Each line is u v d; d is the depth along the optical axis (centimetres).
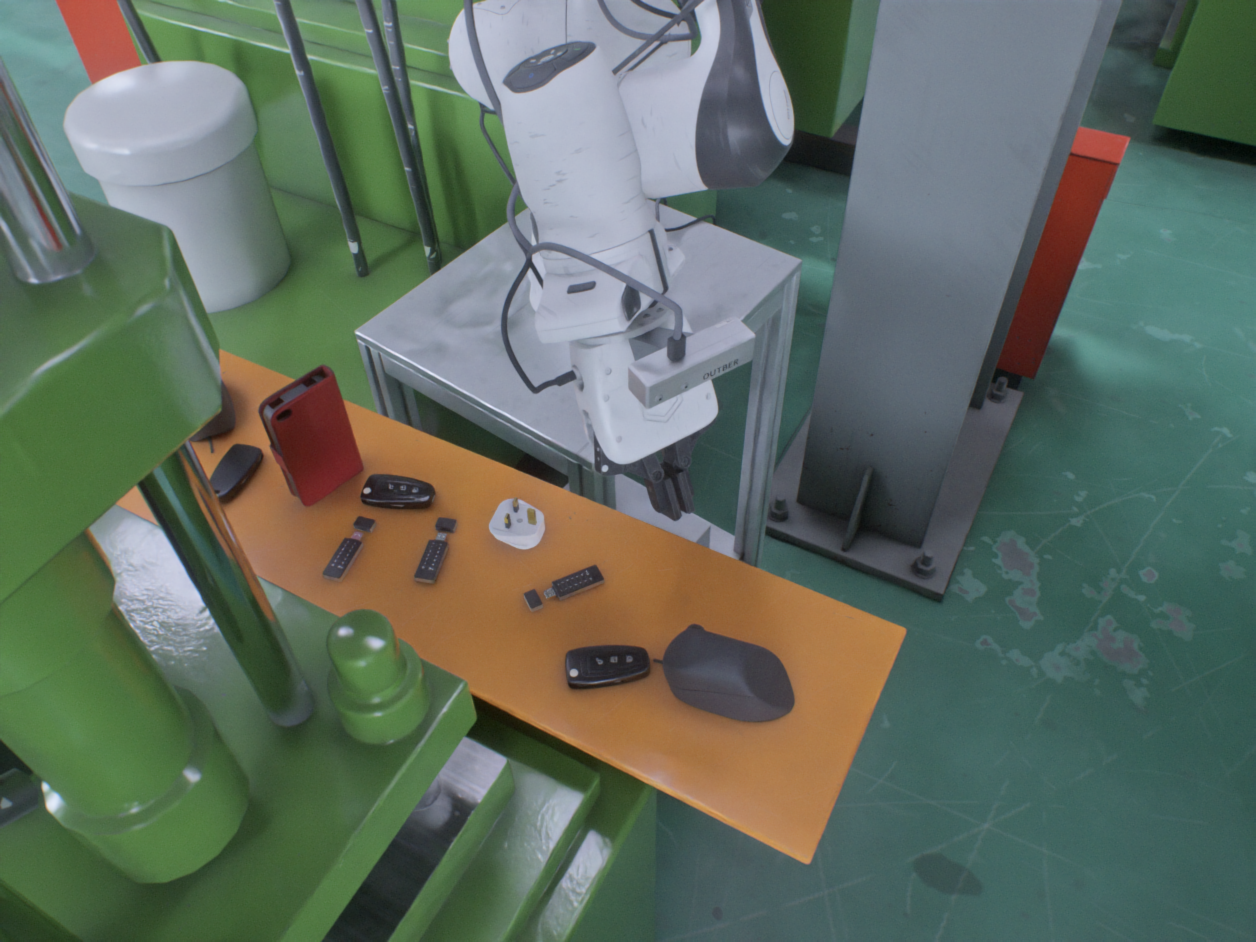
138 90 163.1
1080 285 255.3
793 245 270.4
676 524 174.9
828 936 152.0
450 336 127.8
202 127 156.6
